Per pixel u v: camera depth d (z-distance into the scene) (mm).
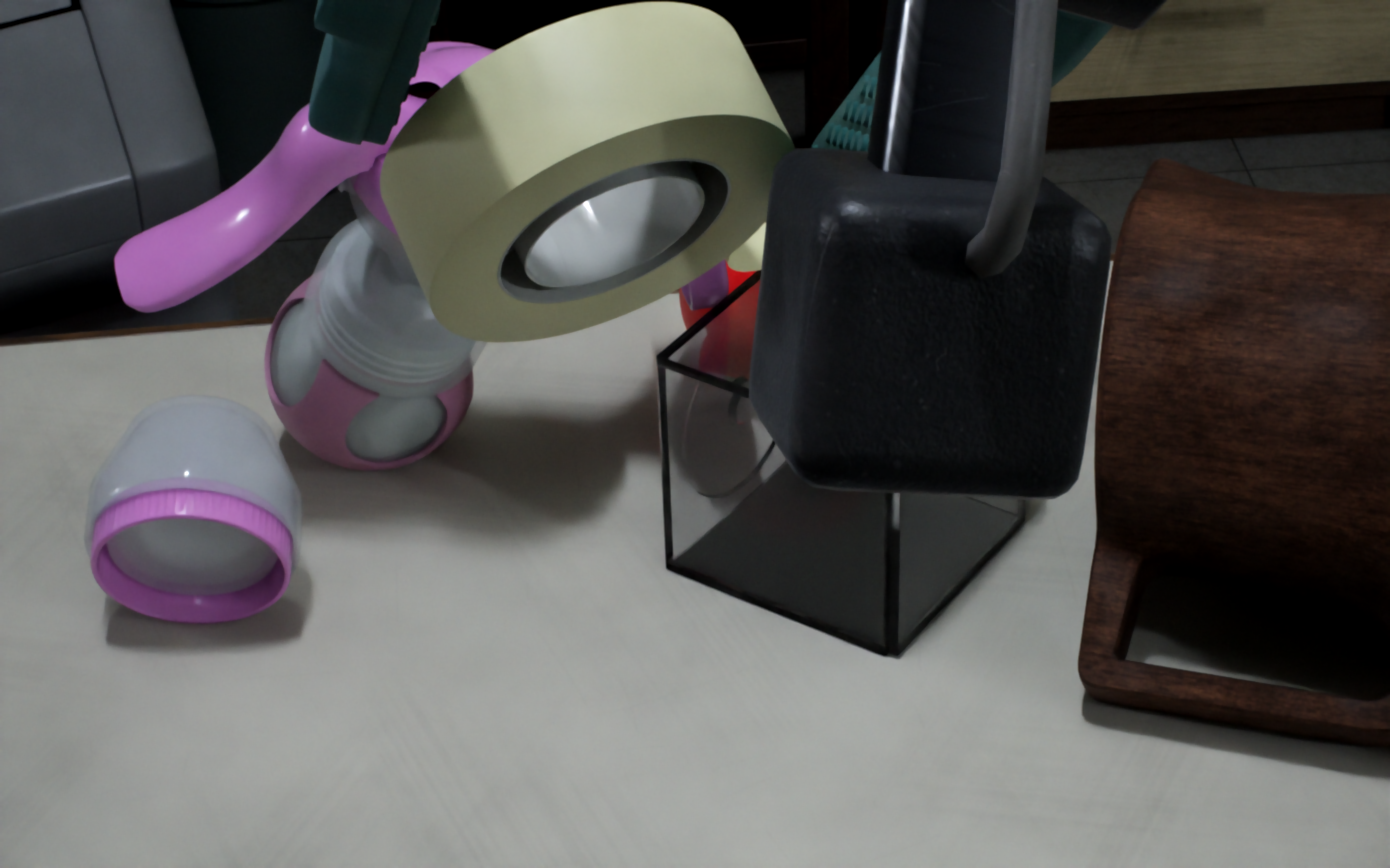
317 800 799
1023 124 220
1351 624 846
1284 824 780
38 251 1234
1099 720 816
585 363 963
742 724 820
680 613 859
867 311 228
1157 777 797
